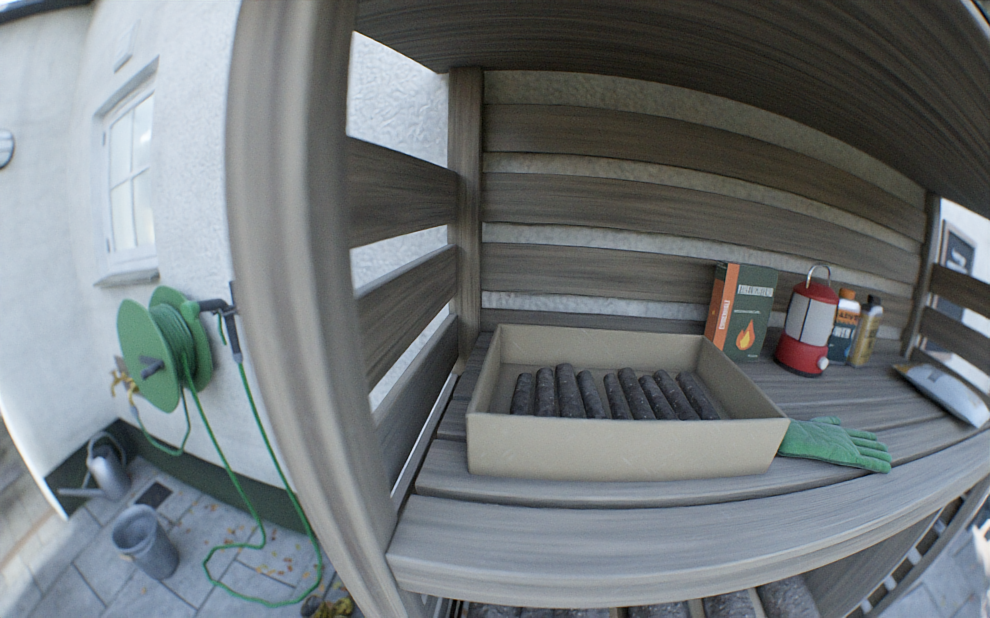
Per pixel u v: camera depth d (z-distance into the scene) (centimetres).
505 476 32.7
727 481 30.0
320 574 100.3
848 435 30.4
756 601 47.0
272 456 90.7
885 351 59.8
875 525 18.9
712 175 57.6
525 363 54.7
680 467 30.4
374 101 59.3
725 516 25.7
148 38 47.7
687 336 50.1
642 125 53.1
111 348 100.7
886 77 11.9
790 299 55.3
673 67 38.8
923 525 21.8
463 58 44.7
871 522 18.9
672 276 62.8
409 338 41.2
